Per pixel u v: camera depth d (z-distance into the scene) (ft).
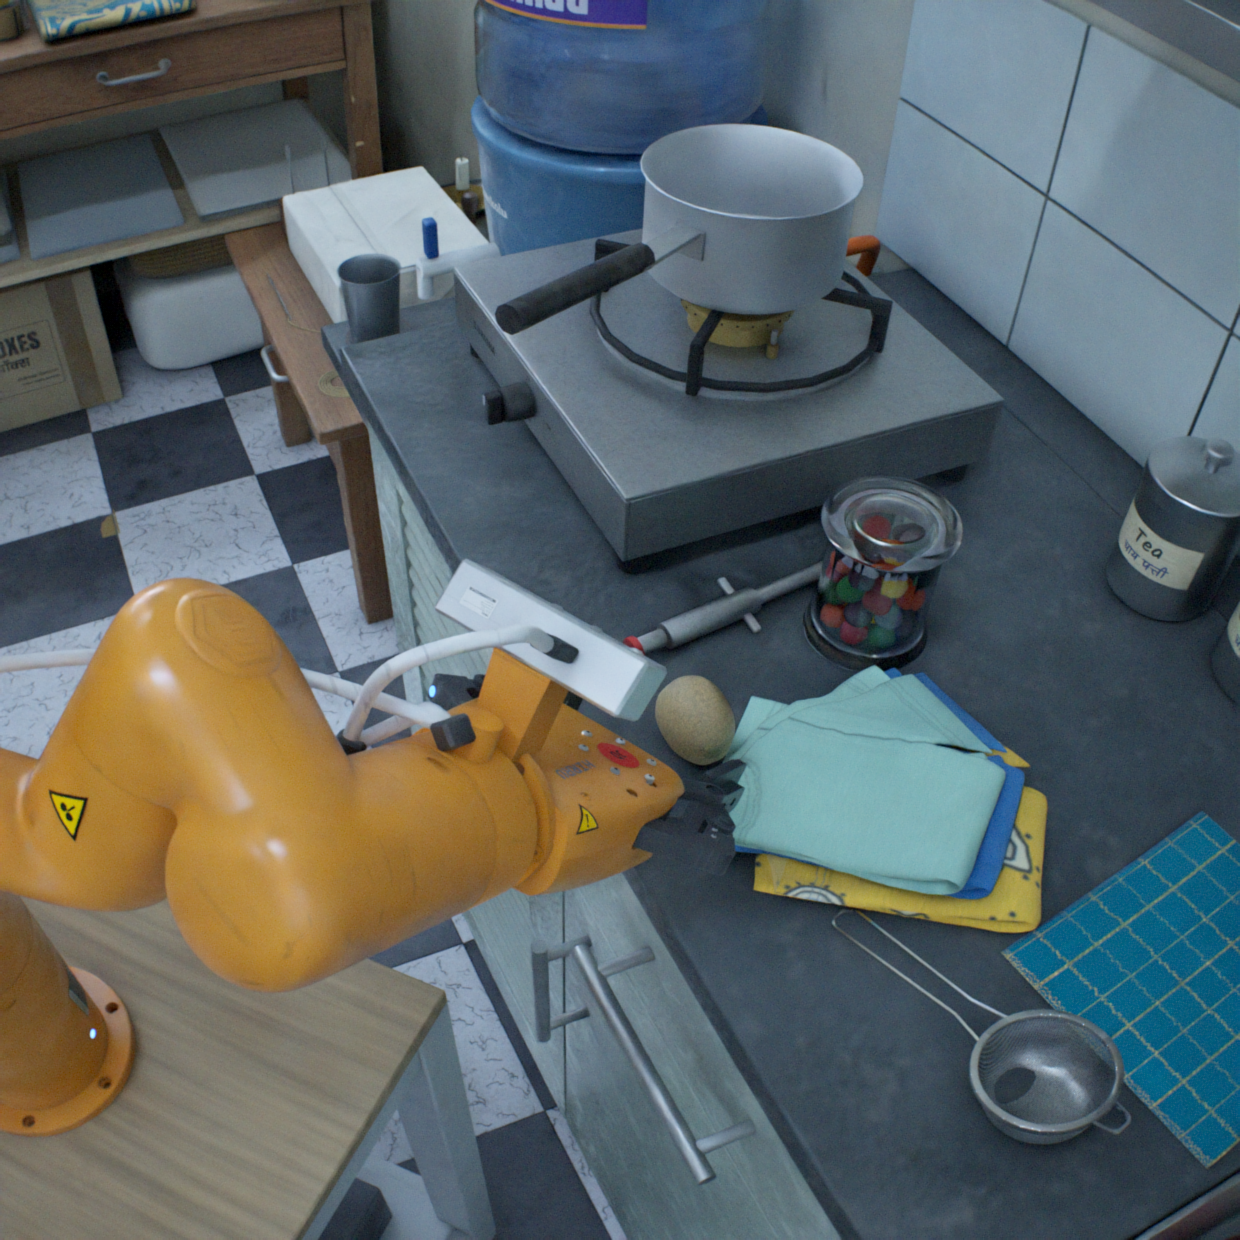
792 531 2.852
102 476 7.078
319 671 6.109
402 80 7.900
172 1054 2.500
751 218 2.524
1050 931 2.141
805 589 2.726
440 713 1.601
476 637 1.488
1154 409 2.965
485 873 1.567
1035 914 2.126
